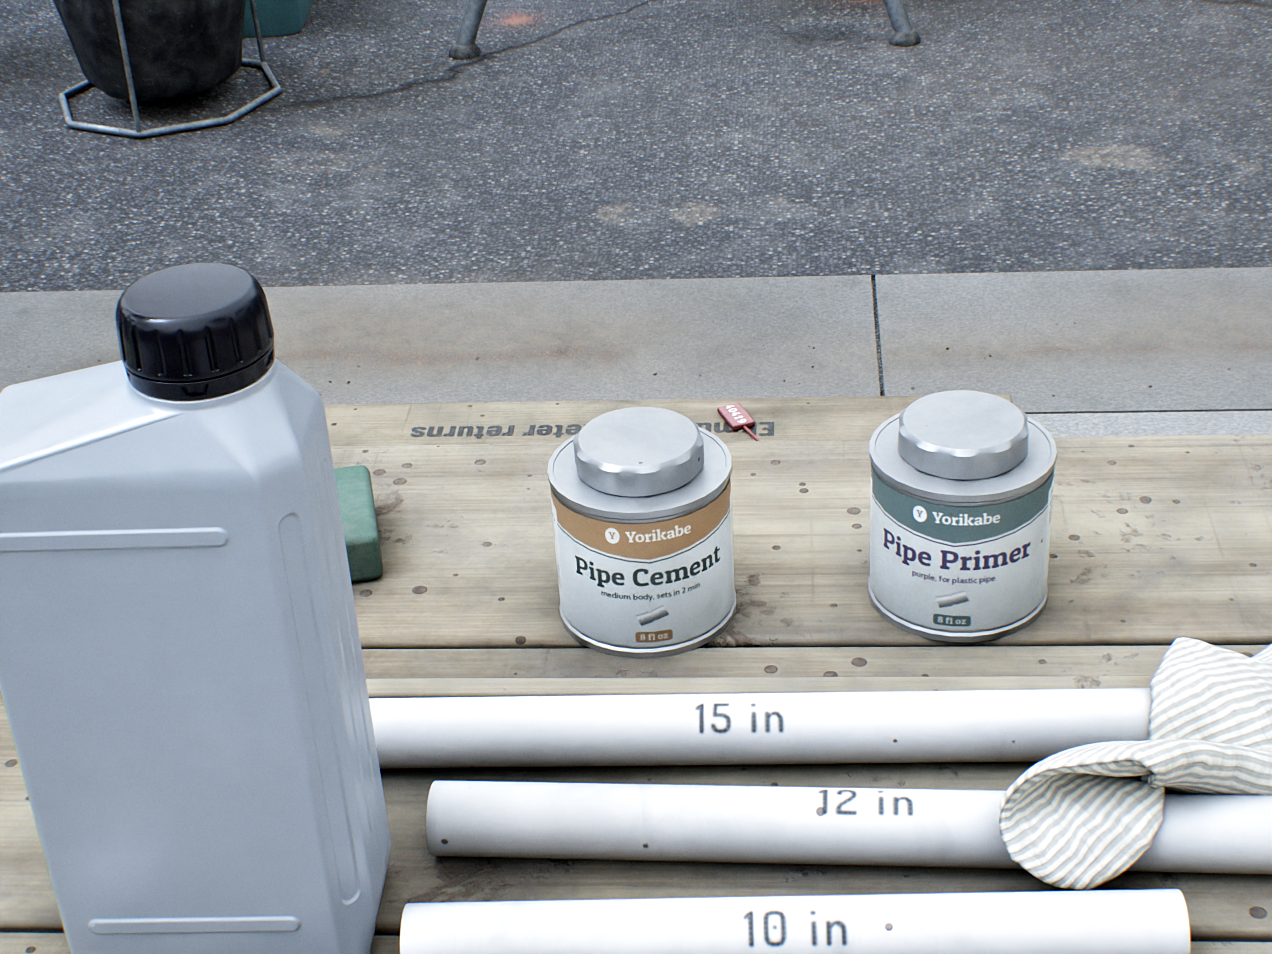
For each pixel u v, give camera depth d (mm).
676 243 3026
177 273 592
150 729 628
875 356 2695
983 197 3109
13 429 598
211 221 3190
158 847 653
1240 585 849
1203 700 736
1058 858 684
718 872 716
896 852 701
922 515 801
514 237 3076
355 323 2859
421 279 2966
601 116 3488
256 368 582
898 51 3685
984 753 748
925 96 3486
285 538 596
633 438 815
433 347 2785
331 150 3420
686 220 3096
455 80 3680
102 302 2959
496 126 3474
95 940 675
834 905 661
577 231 3082
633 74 3657
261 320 581
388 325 2848
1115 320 2743
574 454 823
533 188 3234
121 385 595
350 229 3135
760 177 3223
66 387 611
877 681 786
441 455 977
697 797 711
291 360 2776
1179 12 3784
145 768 636
